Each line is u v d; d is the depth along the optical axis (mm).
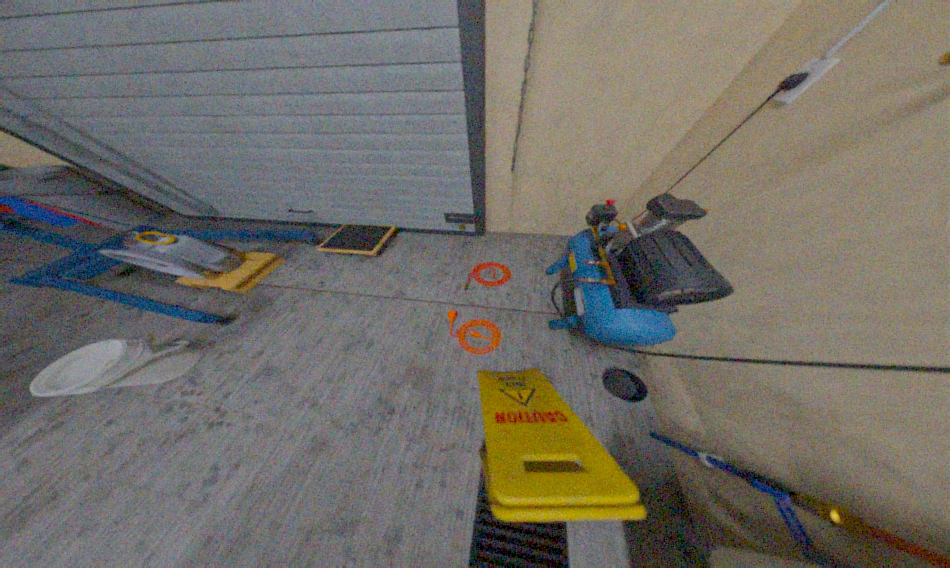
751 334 498
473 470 643
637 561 520
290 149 1014
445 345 929
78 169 1451
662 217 535
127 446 706
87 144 1143
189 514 594
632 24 567
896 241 332
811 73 459
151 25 646
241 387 828
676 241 525
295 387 823
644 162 920
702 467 558
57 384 666
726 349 545
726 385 532
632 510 229
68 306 1140
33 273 1086
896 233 333
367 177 1121
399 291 1155
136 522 586
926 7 338
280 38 640
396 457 669
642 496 596
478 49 603
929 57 329
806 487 382
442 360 882
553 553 533
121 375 707
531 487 251
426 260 1331
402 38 605
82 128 1046
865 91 386
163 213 1861
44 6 635
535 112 790
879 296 340
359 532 563
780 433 425
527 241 1443
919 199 319
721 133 652
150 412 775
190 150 1095
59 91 880
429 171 1034
